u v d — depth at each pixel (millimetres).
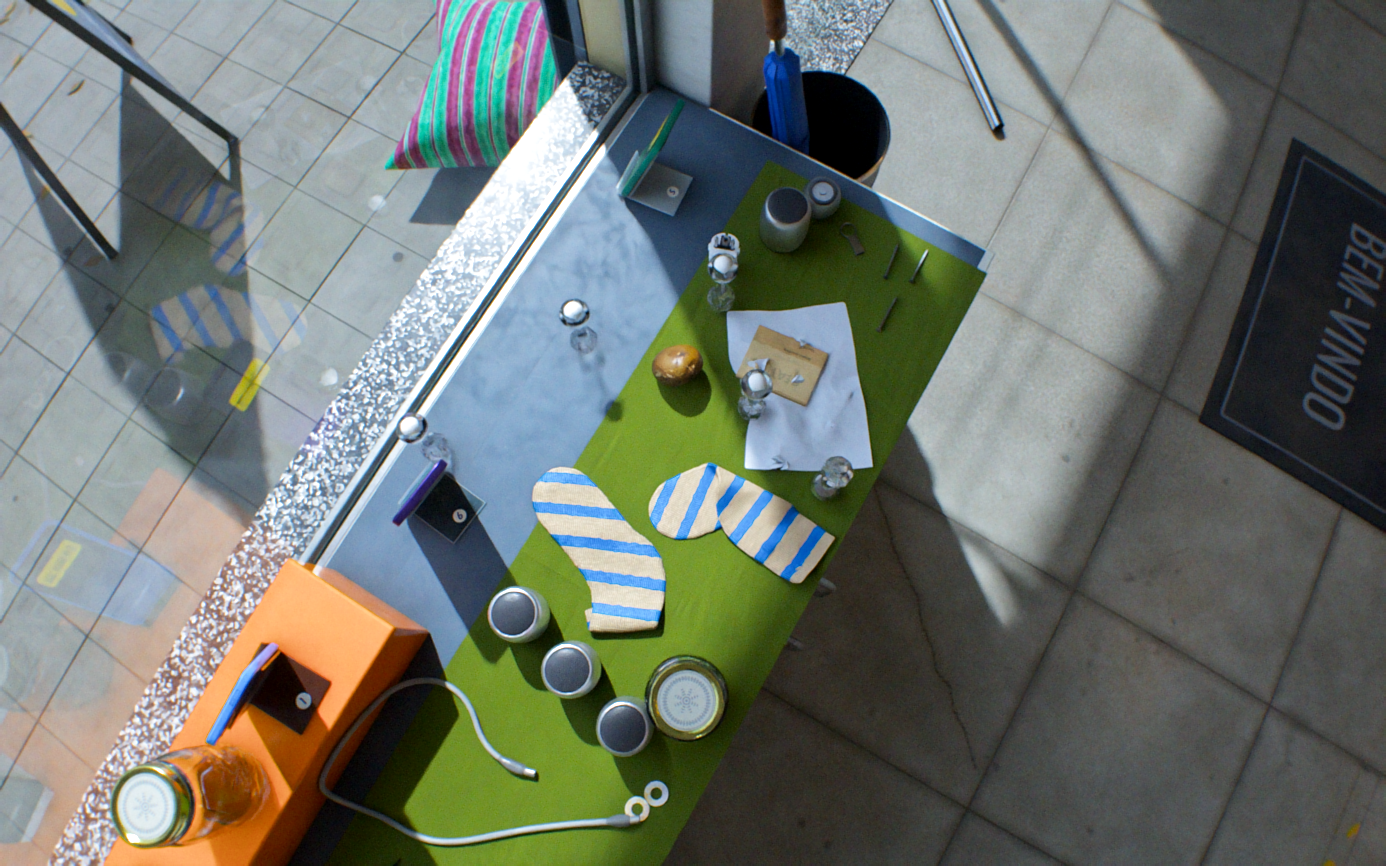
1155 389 1512
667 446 917
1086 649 1410
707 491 901
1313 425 1489
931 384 1517
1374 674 1388
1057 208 1596
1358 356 1520
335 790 840
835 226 973
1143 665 1402
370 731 853
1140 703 1388
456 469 914
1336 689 1384
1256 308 1542
